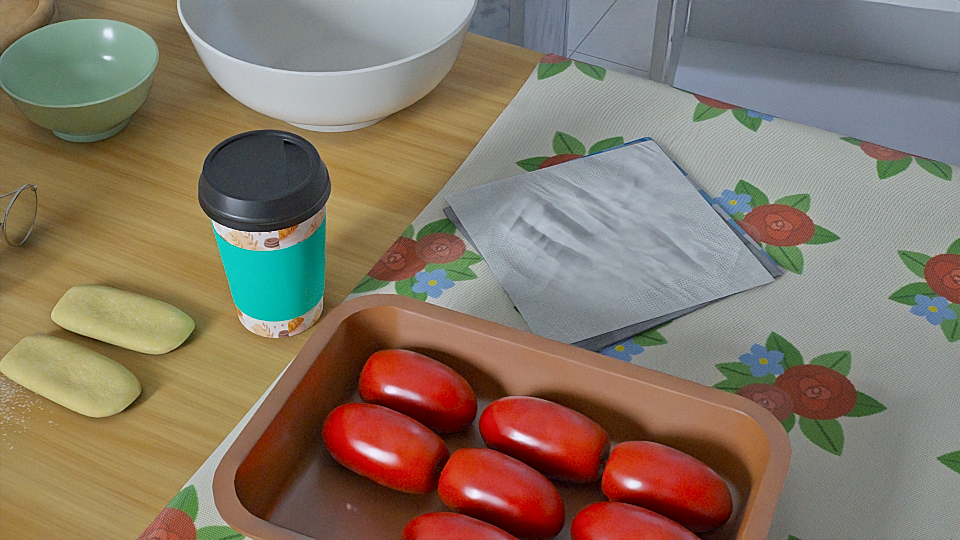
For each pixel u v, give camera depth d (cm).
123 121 115.9
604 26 270.0
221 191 90.3
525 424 87.1
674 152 115.9
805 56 180.4
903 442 92.4
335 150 115.8
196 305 101.7
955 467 90.8
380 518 86.6
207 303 101.9
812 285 103.8
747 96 173.6
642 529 80.7
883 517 87.7
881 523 87.4
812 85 175.5
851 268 105.3
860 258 106.1
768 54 180.7
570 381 90.5
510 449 87.6
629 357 98.0
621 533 80.8
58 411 93.8
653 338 99.5
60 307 99.8
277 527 79.5
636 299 101.8
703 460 89.4
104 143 116.2
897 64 179.2
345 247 106.7
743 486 87.5
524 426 87.0
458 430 90.6
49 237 107.2
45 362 95.5
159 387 95.6
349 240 107.3
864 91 174.6
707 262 105.0
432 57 110.0
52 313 99.7
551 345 90.6
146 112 119.6
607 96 121.3
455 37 111.2
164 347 97.2
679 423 88.8
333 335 91.3
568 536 85.7
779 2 177.4
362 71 106.7
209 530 86.4
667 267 104.5
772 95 173.8
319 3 126.6
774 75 177.1
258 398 94.9
